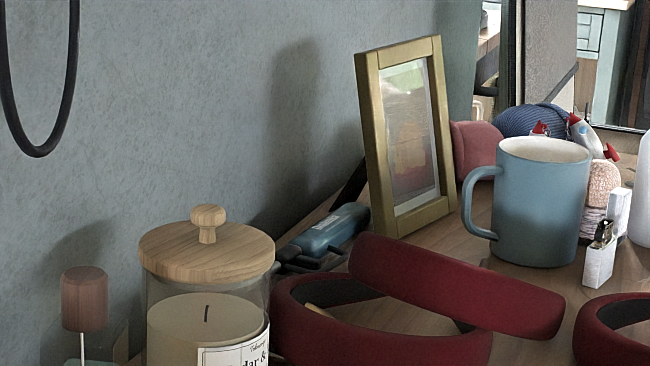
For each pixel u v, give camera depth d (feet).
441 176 3.606
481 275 2.581
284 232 3.668
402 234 3.394
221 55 3.010
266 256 2.338
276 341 2.597
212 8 2.915
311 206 3.870
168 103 2.774
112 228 2.616
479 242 3.424
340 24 3.845
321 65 3.737
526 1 4.856
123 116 2.580
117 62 2.516
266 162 3.427
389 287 2.635
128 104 2.592
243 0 3.084
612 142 6.406
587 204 3.417
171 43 2.738
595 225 3.387
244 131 3.234
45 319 2.411
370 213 3.469
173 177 2.864
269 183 3.477
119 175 2.606
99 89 2.464
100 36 2.433
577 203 3.219
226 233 2.431
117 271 2.671
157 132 2.745
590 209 3.397
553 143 3.377
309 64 3.632
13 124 1.780
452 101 5.540
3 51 1.682
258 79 3.267
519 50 4.885
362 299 2.922
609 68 10.913
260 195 3.425
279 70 3.405
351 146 4.173
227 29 3.019
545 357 2.729
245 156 3.270
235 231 2.445
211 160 3.059
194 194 2.994
